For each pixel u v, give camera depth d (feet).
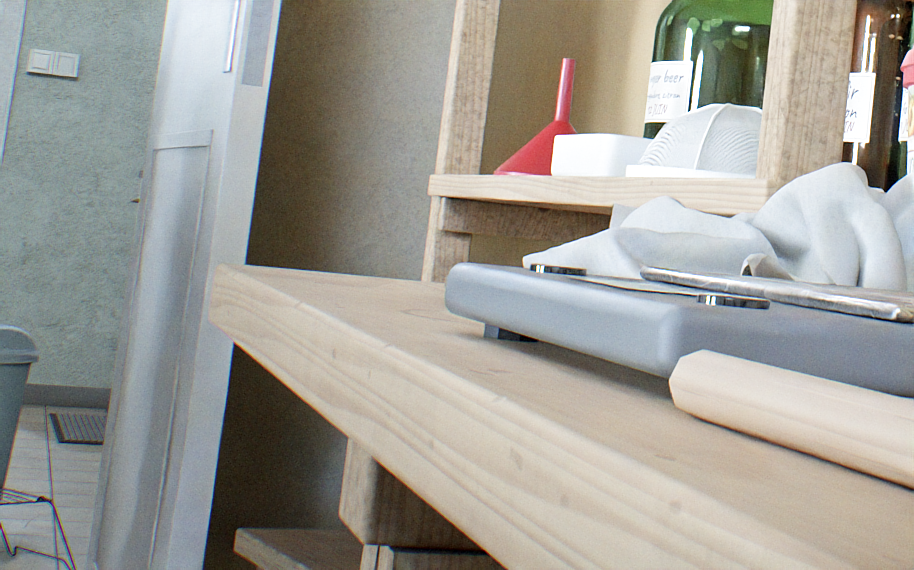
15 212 21.322
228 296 2.262
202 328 7.031
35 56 21.461
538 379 1.152
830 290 1.373
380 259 10.405
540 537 0.879
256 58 7.183
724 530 0.668
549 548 0.863
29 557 12.824
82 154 21.631
